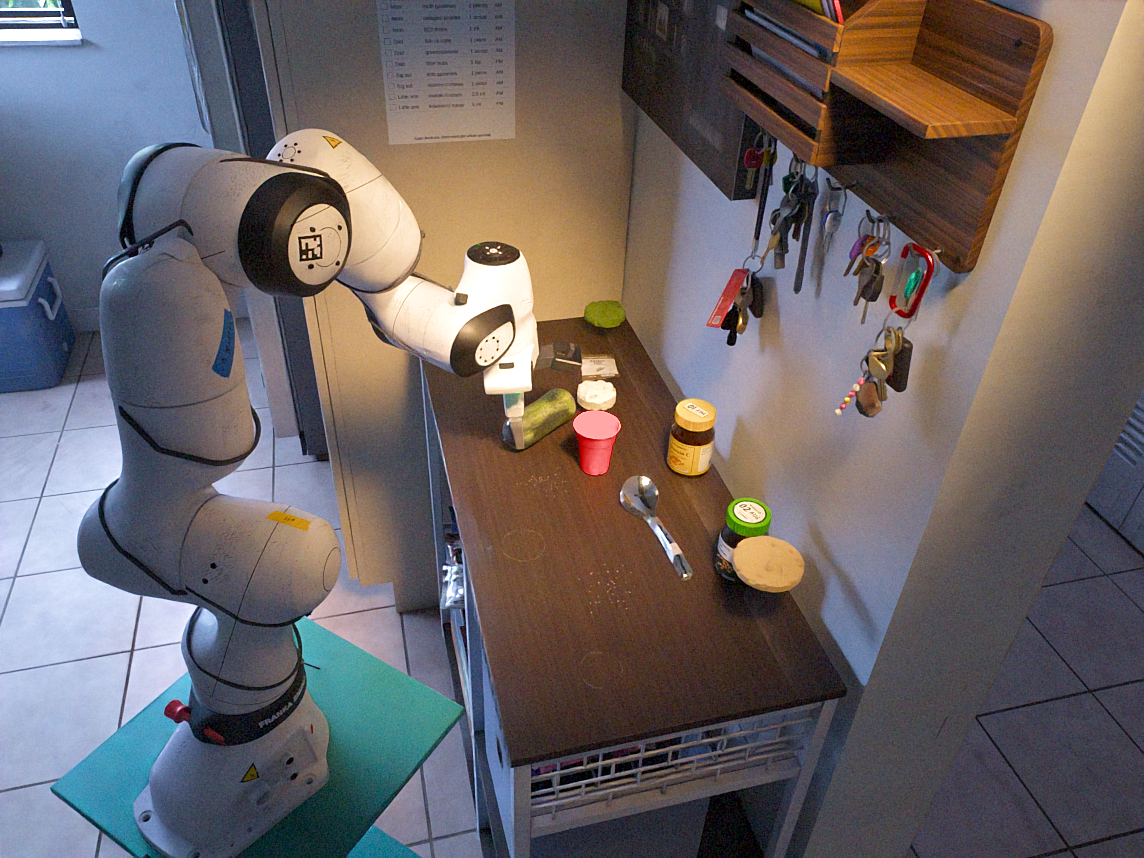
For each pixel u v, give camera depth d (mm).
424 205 1578
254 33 1857
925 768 1217
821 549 1113
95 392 2858
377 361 1742
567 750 965
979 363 786
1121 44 621
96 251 2999
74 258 2994
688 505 1284
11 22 2662
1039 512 929
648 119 1528
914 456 897
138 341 713
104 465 2576
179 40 2694
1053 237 710
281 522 843
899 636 1003
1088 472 909
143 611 2154
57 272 3008
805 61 828
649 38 1378
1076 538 2482
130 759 1062
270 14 1341
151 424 746
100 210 2925
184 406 744
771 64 932
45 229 2917
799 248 1072
